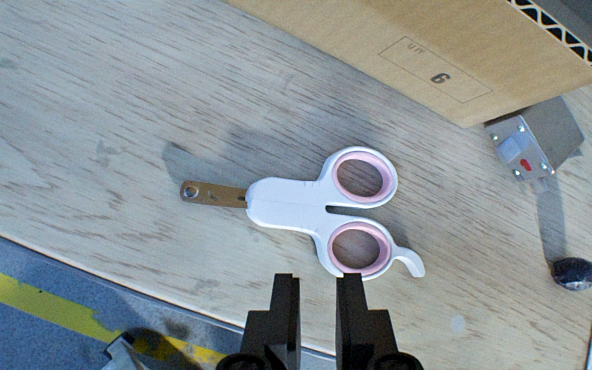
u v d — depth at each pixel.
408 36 0.229
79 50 0.218
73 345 0.962
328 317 0.243
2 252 0.939
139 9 0.232
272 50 0.256
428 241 0.273
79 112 0.214
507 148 0.287
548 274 0.307
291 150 0.251
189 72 0.237
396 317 0.257
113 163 0.216
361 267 0.254
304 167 0.252
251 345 0.125
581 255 0.324
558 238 0.317
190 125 0.233
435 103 0.279
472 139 0.299
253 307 0.229
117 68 0.224
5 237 0.194
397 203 0.269
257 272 0.233
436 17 0.209
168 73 0.233
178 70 0.235
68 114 0.212
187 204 0.226
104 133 0.217
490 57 0.222
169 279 0.217
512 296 0.292
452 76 0.248
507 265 0.294
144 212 0.218
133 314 1.023
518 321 0.291
